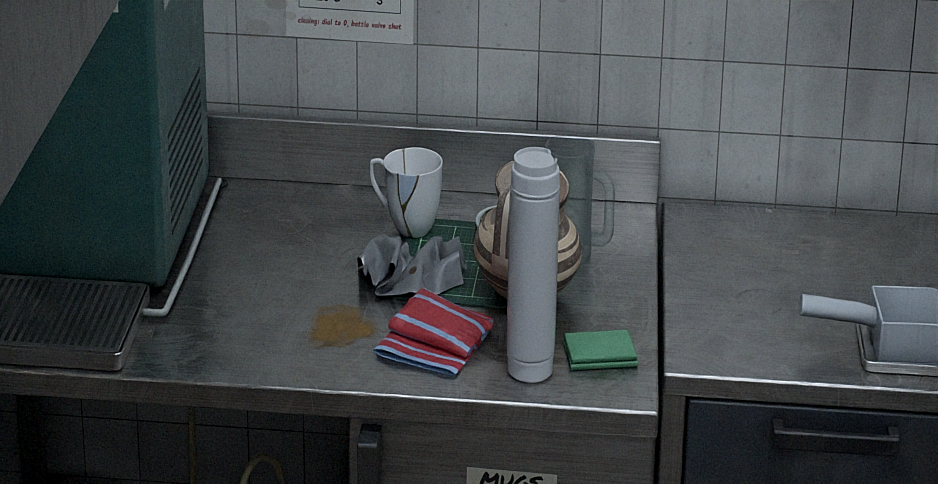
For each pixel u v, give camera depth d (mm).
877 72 3229
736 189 3320
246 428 3554
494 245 2941
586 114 3296
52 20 611
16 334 2881
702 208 3306
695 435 2914
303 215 3259
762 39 3226
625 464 2852
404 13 3259
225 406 2849
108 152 2948
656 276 3116
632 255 3169
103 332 2890
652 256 3167
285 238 3194
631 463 2851
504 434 2852
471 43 3270
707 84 3260
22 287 2992
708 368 2894
